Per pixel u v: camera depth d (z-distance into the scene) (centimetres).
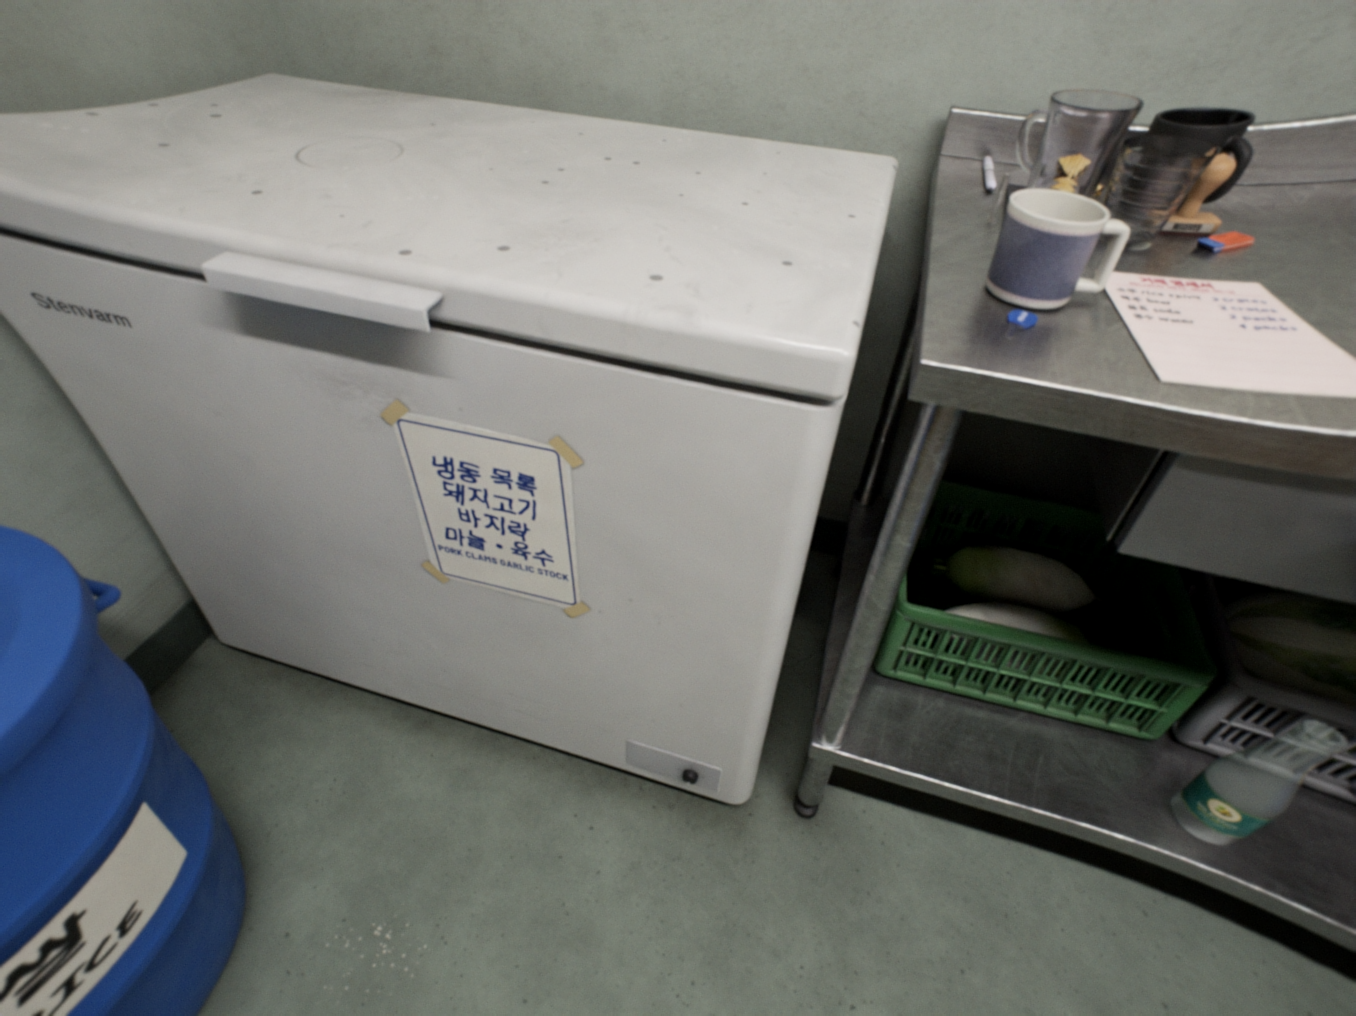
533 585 93.1
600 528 82.6
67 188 76.5
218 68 115.8
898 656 107.6
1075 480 132.3
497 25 113.0
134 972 81.3
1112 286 71.9
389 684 122.7
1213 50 91.8
